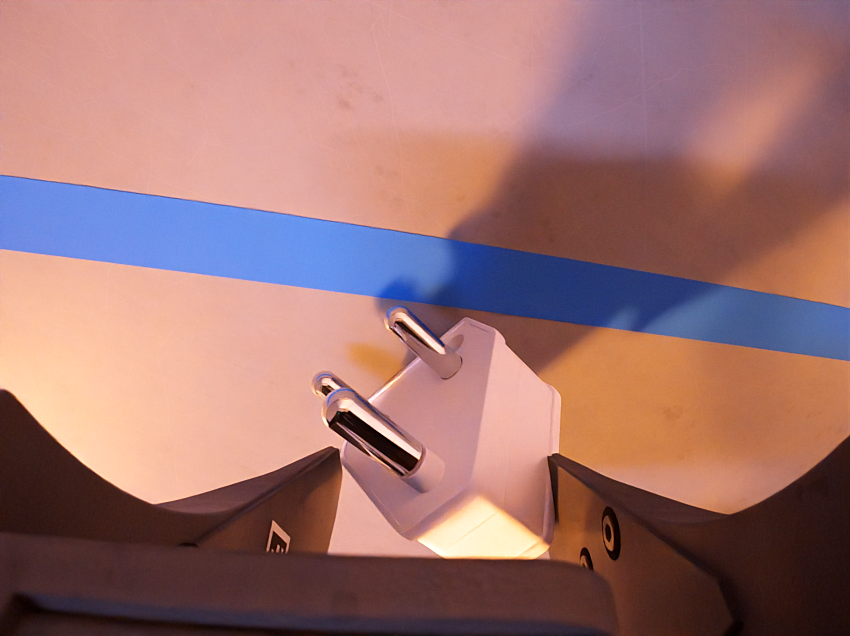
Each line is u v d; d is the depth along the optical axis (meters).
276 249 0.139
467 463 0.114
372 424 0.108
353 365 0.157
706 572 0.058
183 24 0.113
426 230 0.142
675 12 0.124
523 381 0.140
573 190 0.141
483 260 0.147
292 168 0.130
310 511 0.116
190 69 0.118
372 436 0.109
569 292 0.155
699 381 0.176
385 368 0.159
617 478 0.192
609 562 0.089
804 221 0.154
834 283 0.165
